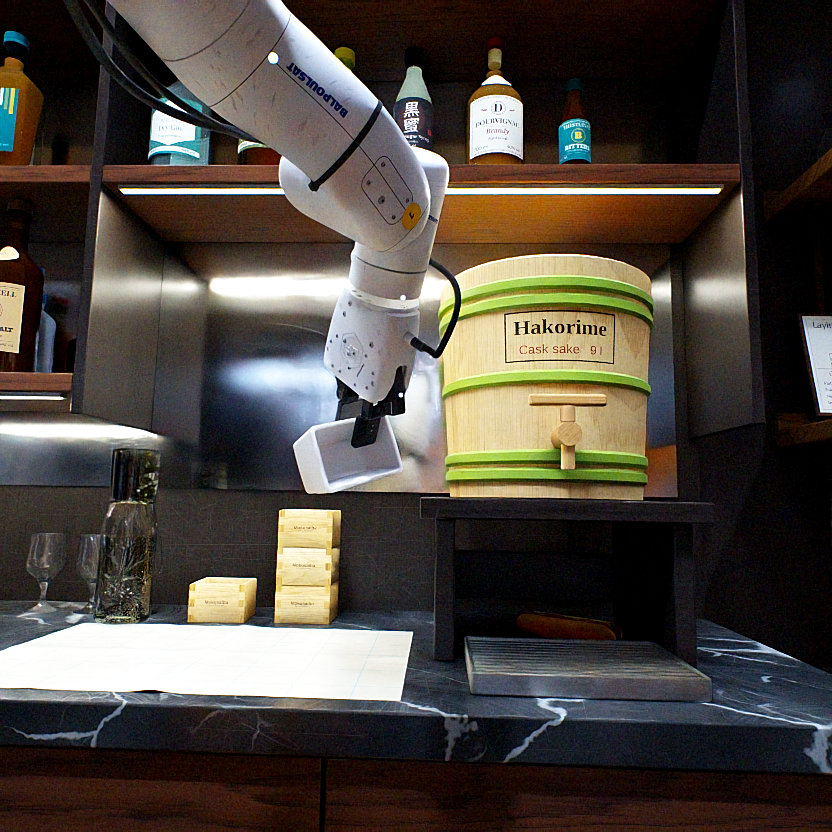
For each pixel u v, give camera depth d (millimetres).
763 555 1100
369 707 576
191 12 370
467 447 839
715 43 1018
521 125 983
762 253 1167
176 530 1122
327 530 972
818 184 1023
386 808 564
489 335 817
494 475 797
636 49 1113
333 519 979
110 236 991
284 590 963
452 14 1041
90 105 1228
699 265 1069
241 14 384
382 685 642
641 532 870
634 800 557
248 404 1142
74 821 572
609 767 562
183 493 1130
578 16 1040
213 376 1151
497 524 1102
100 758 578
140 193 981
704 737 551
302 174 530
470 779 564
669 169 930
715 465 1122
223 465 1130
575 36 1085
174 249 1184
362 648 800
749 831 550
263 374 1148
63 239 1182
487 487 809
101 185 964
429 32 1082
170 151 978
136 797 573
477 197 988
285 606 960
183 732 569
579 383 781
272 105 419
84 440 1145
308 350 1150
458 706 583
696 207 1007
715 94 1016
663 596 782
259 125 426
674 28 1062
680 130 1163
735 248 939
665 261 1145
